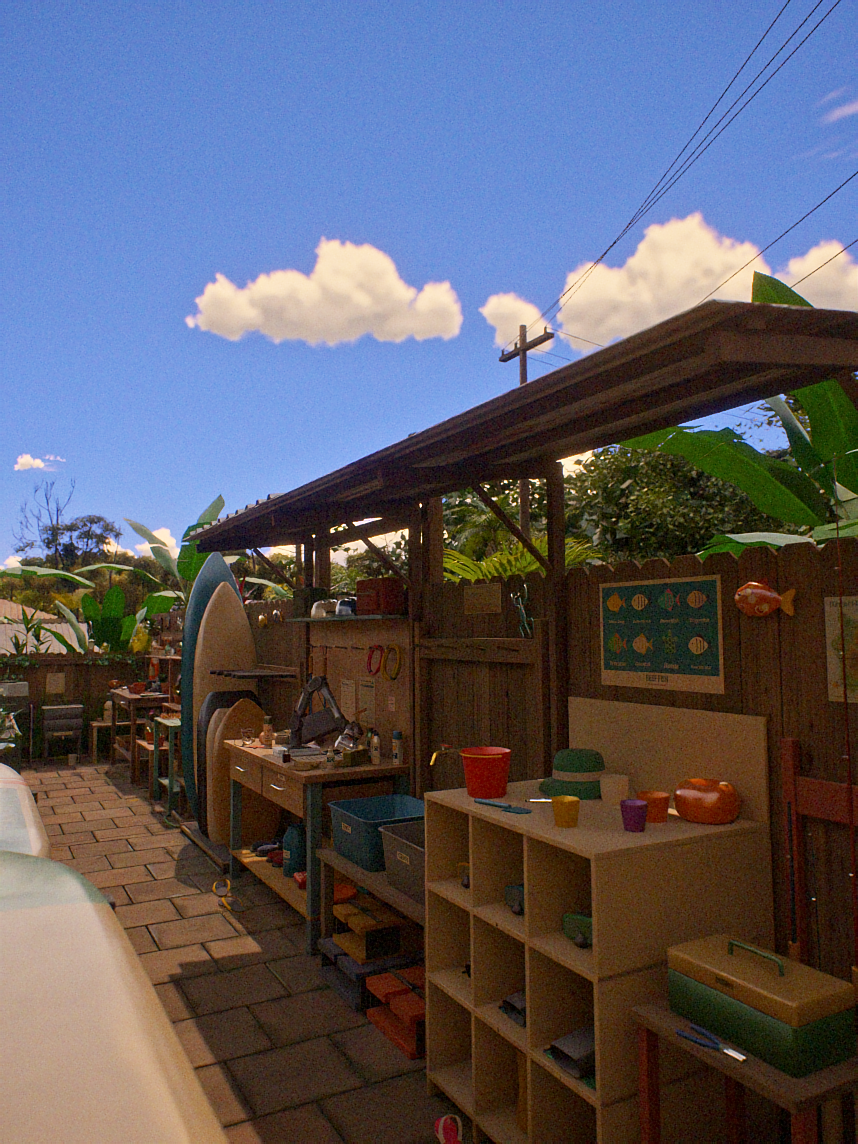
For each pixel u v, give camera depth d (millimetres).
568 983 2355
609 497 35380
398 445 2657
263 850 5069
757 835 2342
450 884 2794
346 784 4825
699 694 2638
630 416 2425
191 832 6187
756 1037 1759
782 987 1764
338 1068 2951
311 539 5698
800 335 1826
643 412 2574
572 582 3216
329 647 5272
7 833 2962
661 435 4610
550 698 3216
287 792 4275
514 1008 2491
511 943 2616
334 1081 2866
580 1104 2348
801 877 2257
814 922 2259
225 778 5696
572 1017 2354
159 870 5417
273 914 4559
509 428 2581
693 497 35427
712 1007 1865
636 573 2903
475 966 2549
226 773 5705
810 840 2276
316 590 5279
